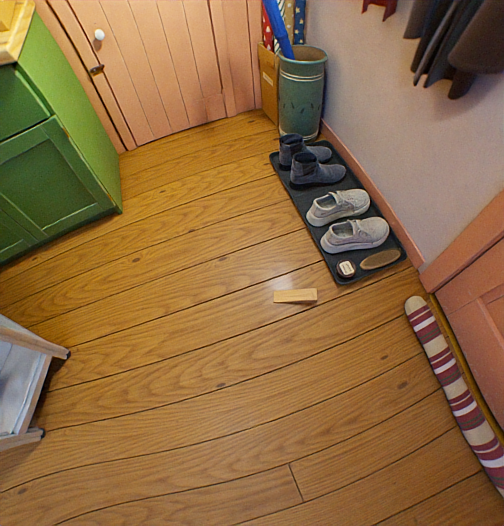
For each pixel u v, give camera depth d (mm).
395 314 927
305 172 1069
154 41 914
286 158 1149
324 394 841
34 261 1144
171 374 902
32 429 776
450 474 679
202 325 967
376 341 896
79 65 887
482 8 343
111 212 1201
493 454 638
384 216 1085
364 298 962
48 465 768
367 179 1105
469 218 650
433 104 610
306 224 1084
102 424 833
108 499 719
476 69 393
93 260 1112
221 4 863
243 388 870
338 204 1017
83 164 874
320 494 701
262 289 1006
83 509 708
